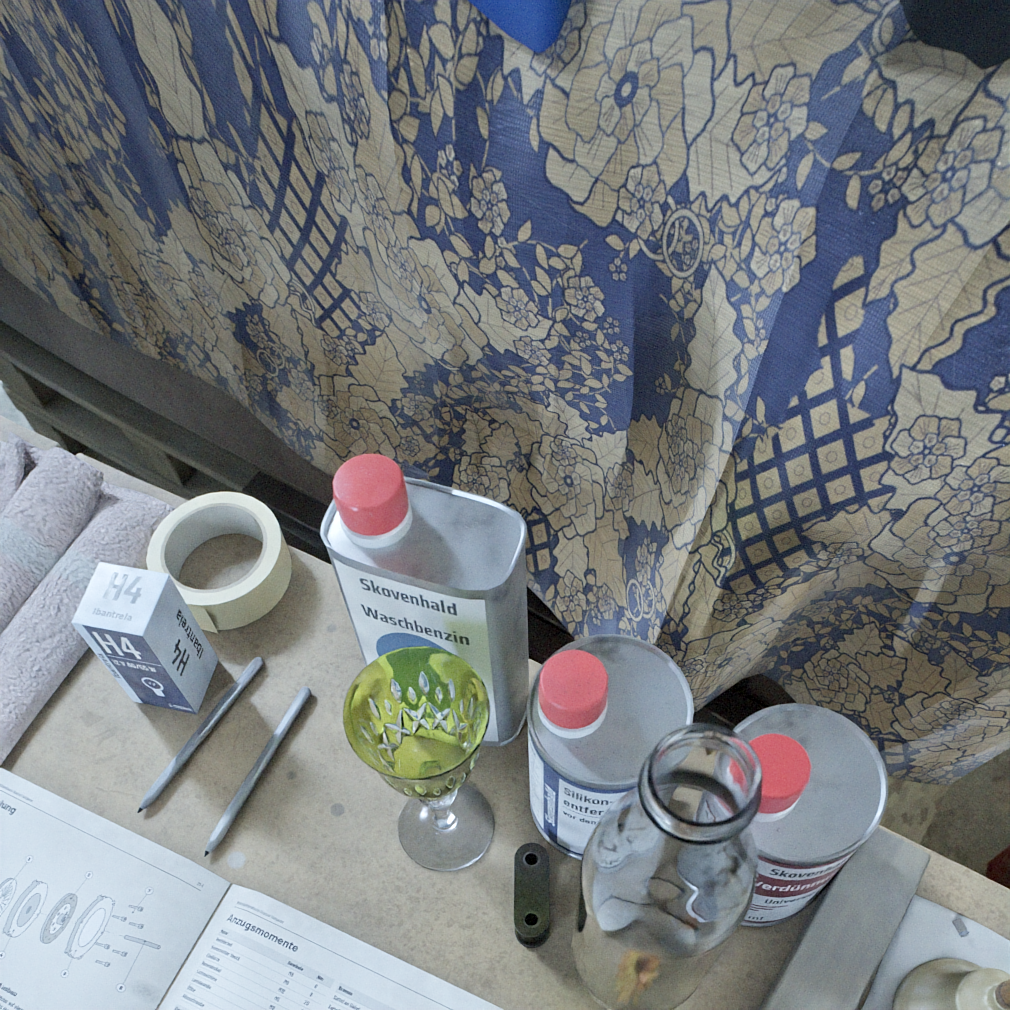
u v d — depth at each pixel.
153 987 0.590
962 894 0.599
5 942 0.591
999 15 0.470
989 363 0.469
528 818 0.621
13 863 0.607
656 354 0.617
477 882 0.609
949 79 0.467
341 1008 0.569
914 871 0.573
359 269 0.693
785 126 0.477
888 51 0.476
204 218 0.751
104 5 0.677
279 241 0.719
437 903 0.606
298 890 0.610
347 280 0.714
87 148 0.788
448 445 0.829
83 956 0.587
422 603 0.498
